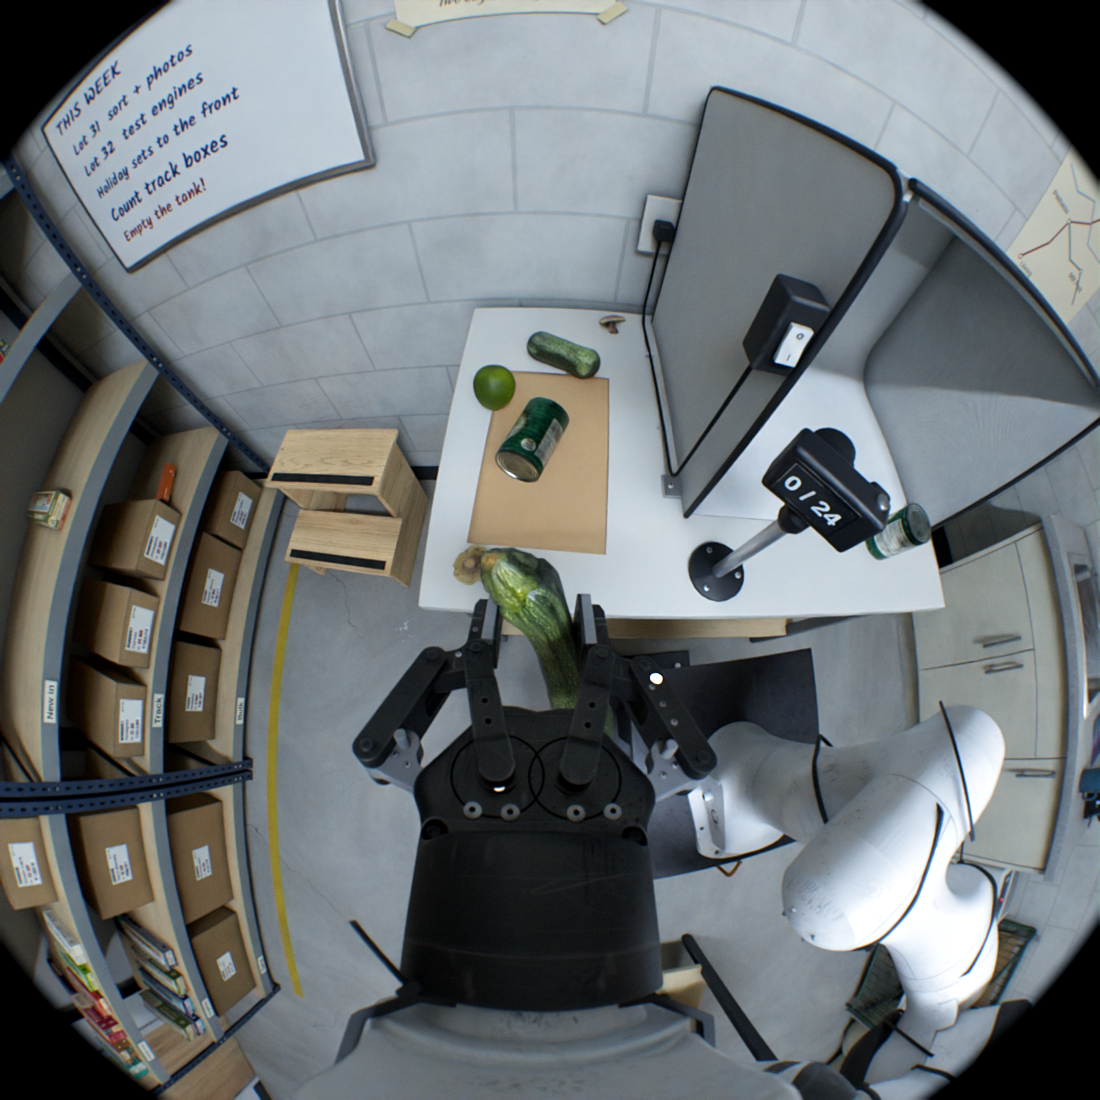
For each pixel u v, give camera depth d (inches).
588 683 5.59
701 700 20.41
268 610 50.85
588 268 24.54
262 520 50.81
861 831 6.32
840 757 10.48
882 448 23.89
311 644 49.35
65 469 19.79
